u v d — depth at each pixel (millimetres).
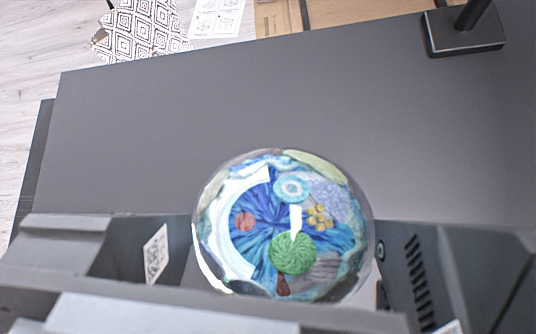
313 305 52
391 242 116
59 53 1725
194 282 390
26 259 81
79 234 84
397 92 382
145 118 494
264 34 1324
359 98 395
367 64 405
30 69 1762
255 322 52
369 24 421
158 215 118
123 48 1192
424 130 360
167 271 127
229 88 461
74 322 59
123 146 491
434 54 375
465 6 349
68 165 515
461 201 327
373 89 393
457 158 340
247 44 475
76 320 59
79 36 1715
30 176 538
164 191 443
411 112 370
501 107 342
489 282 63
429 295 88
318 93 414
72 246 81
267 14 1351
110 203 466
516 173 320
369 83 397
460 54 371
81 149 516
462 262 72
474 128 344
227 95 459
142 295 61
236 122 440
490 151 333
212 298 57
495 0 378
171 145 463
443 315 80
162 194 443
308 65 432
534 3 363
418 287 93
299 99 420
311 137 399
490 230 63
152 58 528
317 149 392
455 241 75
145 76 521
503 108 341
